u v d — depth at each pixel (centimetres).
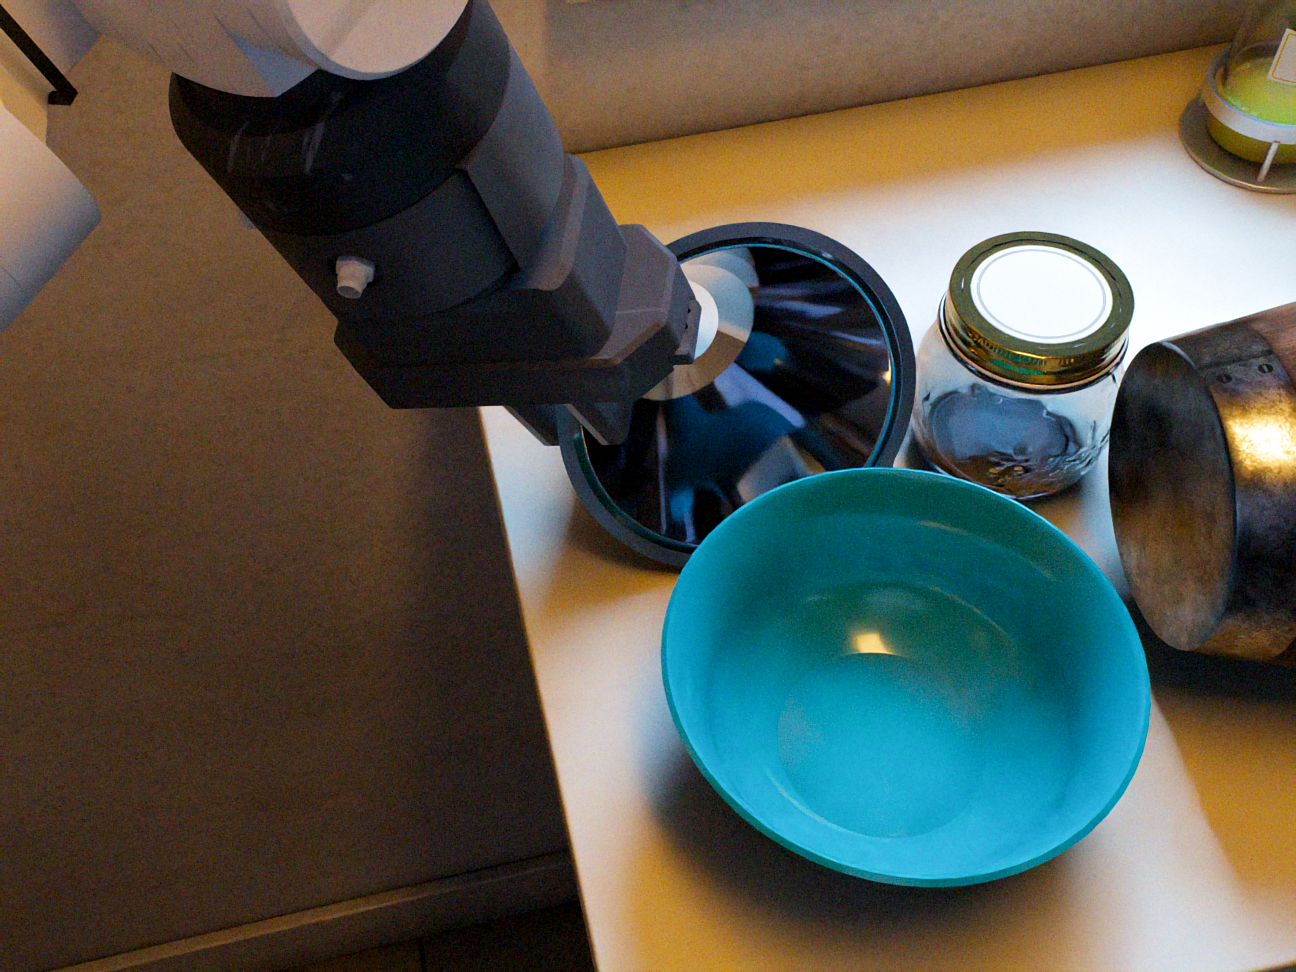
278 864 127.8
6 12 35.6
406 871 134.4
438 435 89.6
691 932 50.4
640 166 74.3
